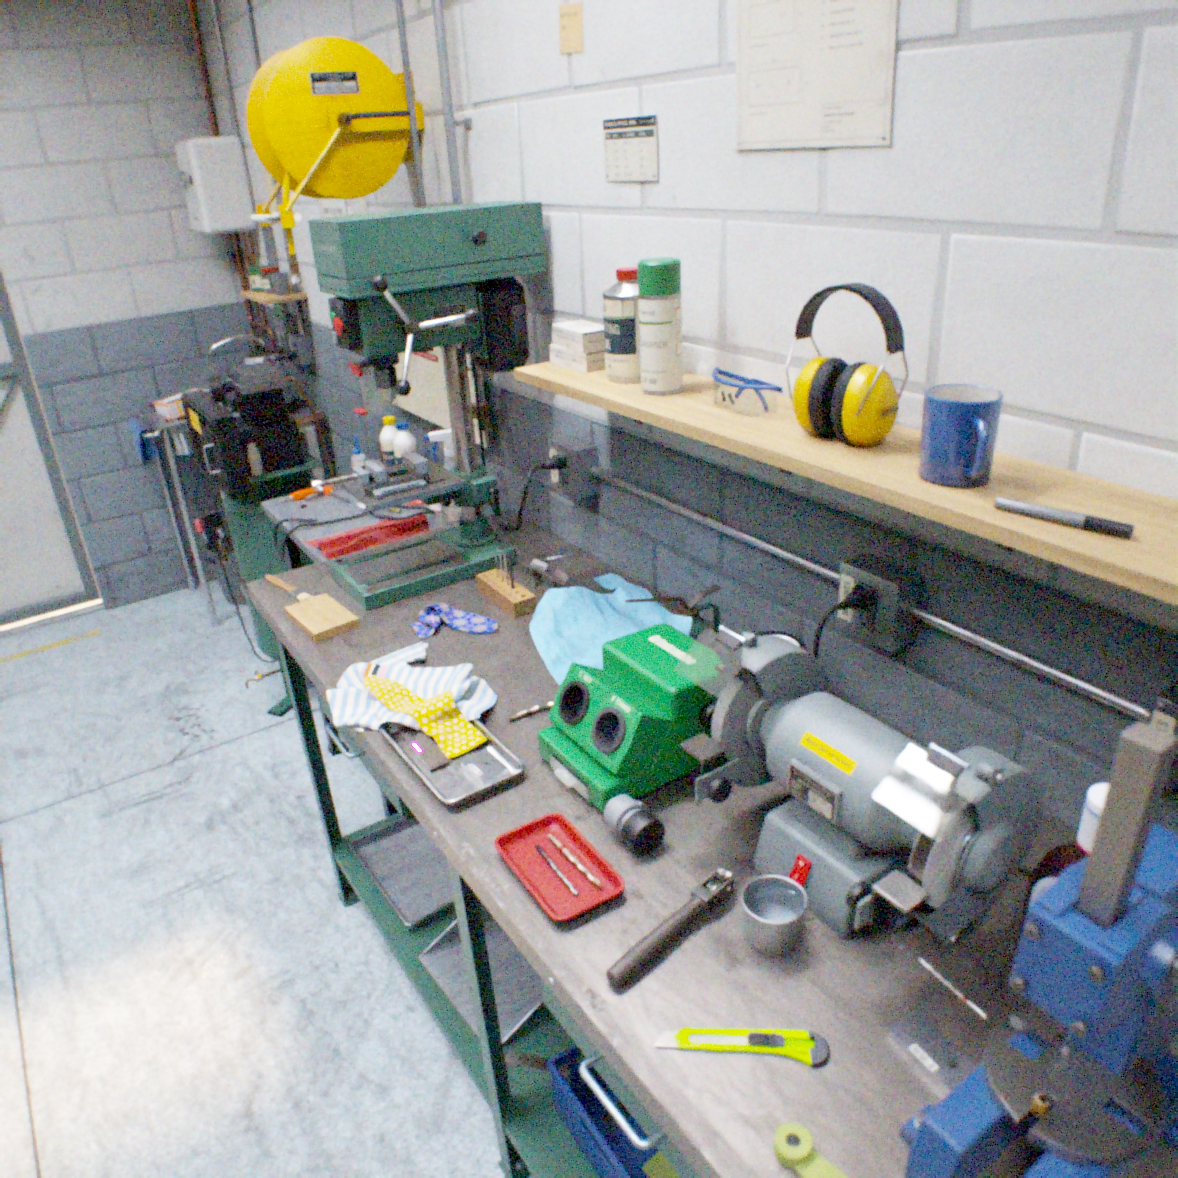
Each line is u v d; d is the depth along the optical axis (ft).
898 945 3.215
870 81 3.511
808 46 3.701
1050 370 3.267
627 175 4.936
